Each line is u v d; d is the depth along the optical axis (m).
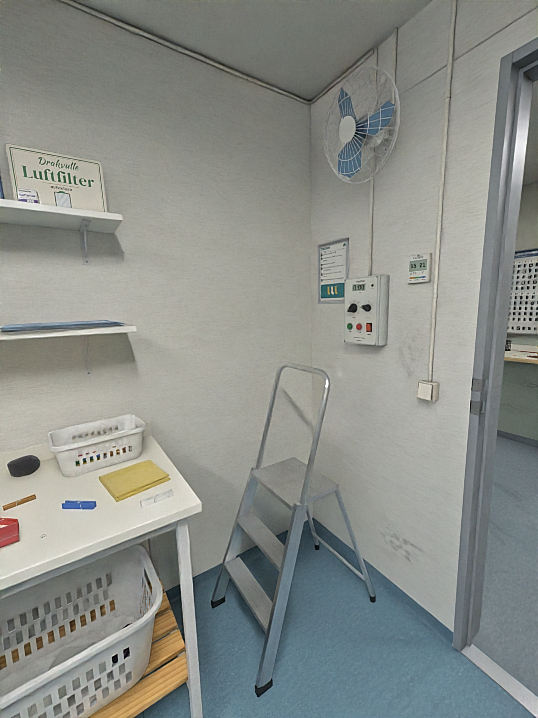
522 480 2.517
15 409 1.137
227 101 1.409
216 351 1.530
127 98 1.203
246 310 1.591
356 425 1.635
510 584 1.609
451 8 1.051
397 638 1.364
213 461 1.597
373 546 1.637
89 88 1.138
